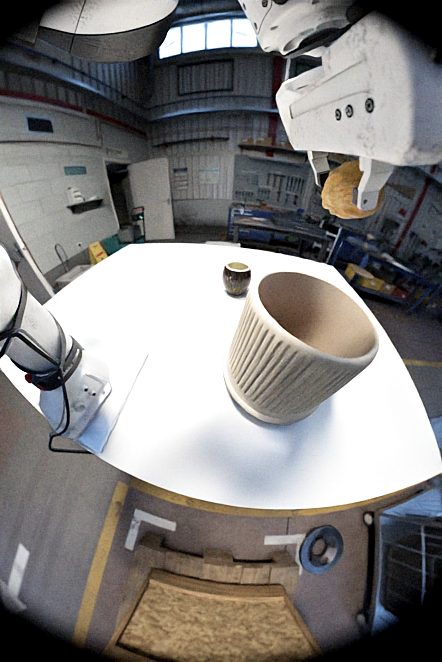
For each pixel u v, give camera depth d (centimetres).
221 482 20.3
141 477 20.0
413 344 122.9
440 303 231.1
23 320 12.9
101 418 26.4
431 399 68.9
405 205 191.4
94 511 40.3
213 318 51.5
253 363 21.0
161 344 43.4
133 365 36.8
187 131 223.1
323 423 26.8
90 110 91.6
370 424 24.2
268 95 135.9
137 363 37.3
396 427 21.5
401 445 18.0
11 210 78.1
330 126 5.0
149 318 51.2
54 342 19.4
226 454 24.2
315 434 25.4
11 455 44.0
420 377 88.9
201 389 34.2
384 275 303.3
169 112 186.3
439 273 225.8
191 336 45.8
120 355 38.7
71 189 134.1
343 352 23.3
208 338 45.3
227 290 59.4
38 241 125.3
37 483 39.7
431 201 141.2
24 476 38.8
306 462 21.5
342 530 30.3
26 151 59.3
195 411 30.5
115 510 43.8
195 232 423.9
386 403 26.9
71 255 184.0
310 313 31.7
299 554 26.8
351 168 7.5
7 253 11.5
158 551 27.2
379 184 5.6
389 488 12.5
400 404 25.5
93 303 57.7
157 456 23.3
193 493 18.8
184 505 51.3
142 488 55.6
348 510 37.8
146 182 266.7
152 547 28.6
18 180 69.8
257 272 77.3
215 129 215.0
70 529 28.1
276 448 24.4
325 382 14.5
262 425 28.1
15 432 56.5
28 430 61.5
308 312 32.0
